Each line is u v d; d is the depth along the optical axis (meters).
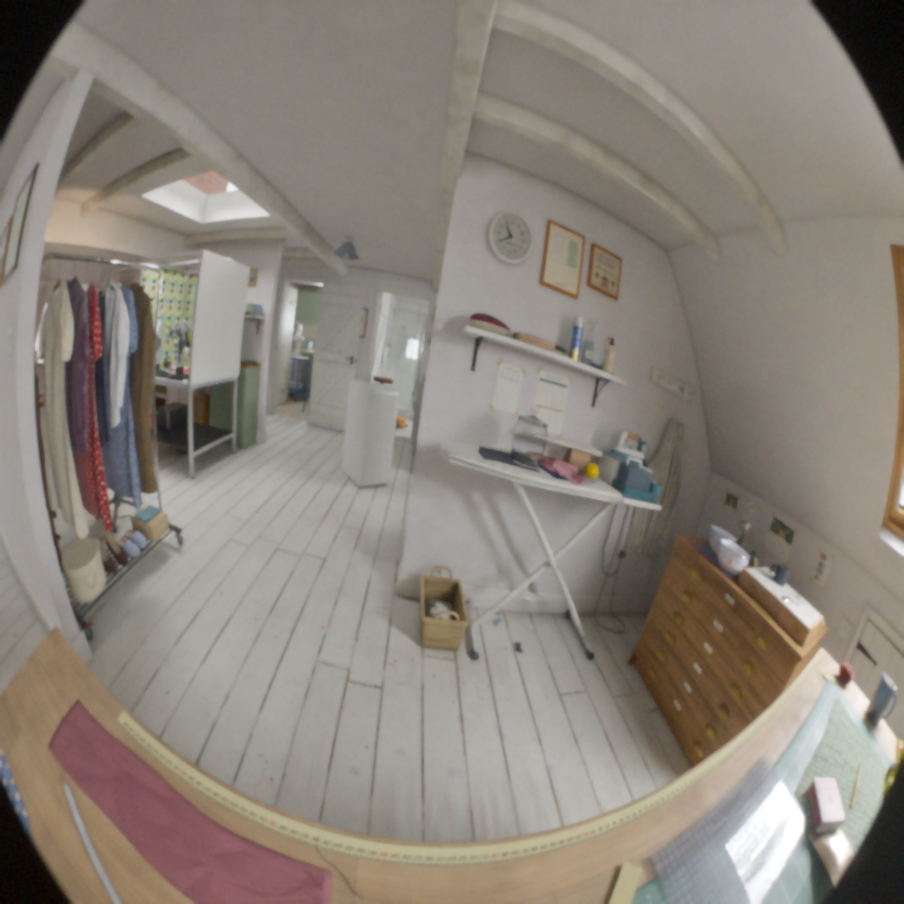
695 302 1.497
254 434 3.558
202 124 0.855
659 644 1.394
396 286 4.663
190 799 0.121
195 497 2.116
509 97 0.904
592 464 1.548
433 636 1.551
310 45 0.633
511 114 0.946
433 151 1.430
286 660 1.244
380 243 3.269
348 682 1.264
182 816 0.103
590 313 1.628
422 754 1.040
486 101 0.927
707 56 0.277
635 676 1.524
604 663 1.632
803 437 0.872
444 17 0.556
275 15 0.431
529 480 1.360
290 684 1.140
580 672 1.562
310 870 0.126
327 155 1.505
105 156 0.565
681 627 1.256
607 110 0.767
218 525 1.934
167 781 0.119
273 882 0.104
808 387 0.759
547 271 1.547
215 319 2.331
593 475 1.537
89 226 0.988
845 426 0.522
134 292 0.925
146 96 0.390
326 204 2.272
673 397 1.775
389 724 1.130
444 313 1.589
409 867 0.153
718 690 0.882
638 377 1.730
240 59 0.573
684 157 0.752
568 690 1.438
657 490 1.473
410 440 5.269
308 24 0.525
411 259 3.740
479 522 1.866
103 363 0.746
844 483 0.568
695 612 1.180
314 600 1.670
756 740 0.206
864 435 0.384
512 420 1.742
